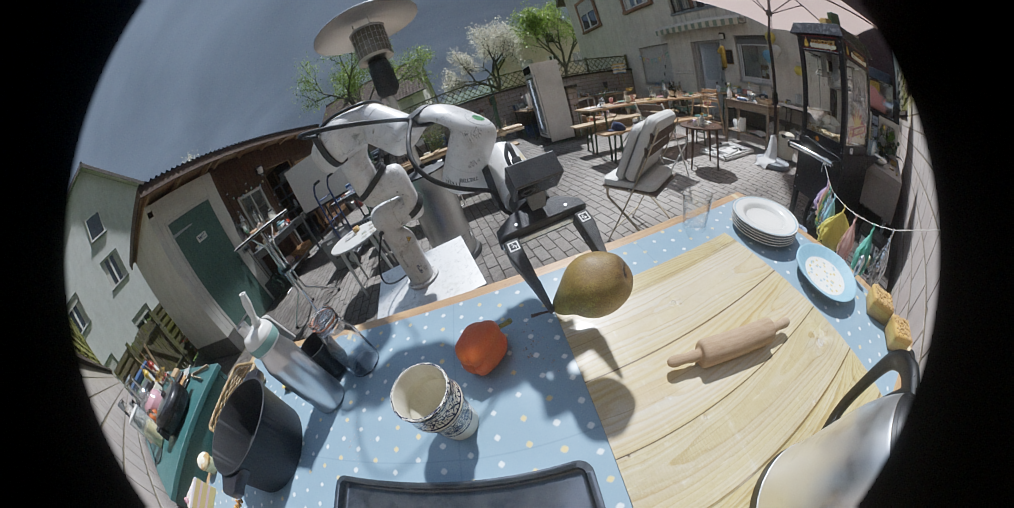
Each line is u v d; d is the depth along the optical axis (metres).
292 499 0.179
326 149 0.378
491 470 0.238
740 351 0.214
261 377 0.344
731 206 0.491
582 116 4.804
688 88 4.599
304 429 0.318
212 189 1.882
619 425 0.239
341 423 0.330
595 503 0.165
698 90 4.322
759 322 0.218
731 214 0.441
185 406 0.224
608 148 3.652
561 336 0.388
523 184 0.279
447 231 1.906
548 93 4.306
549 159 0.283
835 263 0.190
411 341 0.473
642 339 0.327
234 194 2.349
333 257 2.745
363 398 0.374
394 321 0.541
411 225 3.269
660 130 1.090
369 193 0.617
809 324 0.180
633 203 2.073
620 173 1.345
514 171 0.281
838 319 0.139
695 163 2.406
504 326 0.403
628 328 0.352
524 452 0.250
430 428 0.228
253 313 0.257
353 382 0.410
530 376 0.345
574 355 0.348
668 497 0.139
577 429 0.257
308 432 0.312
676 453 0.178
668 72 5.030
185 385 0.279
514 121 6.618
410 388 0.274
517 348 0.395
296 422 0.315
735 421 0.167
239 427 0.257
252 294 2.440
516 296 0.499
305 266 3.564
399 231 0.751
